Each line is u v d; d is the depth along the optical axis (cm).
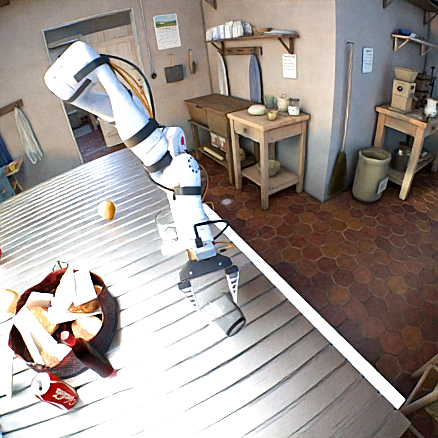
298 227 213.0
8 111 203.5
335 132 196.3
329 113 185.4
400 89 180.6
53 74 35.7
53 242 91.4
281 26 179.6
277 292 65.8
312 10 146.9
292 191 255.6
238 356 54.3
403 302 142.5
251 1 189.6
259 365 50.9
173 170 54.4
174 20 249.0
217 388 47.7
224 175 294.5
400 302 143.1
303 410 41.7
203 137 359.8
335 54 153.2
